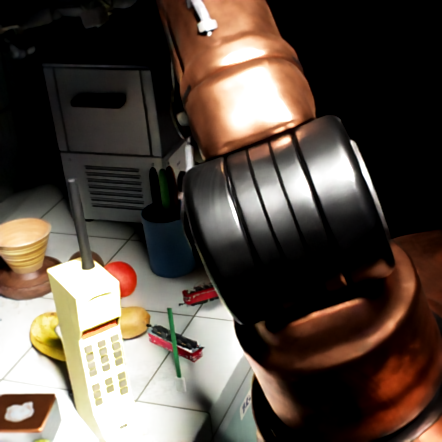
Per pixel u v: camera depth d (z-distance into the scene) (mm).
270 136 578
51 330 1290
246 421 1304
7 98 1750
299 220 540
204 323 1314
